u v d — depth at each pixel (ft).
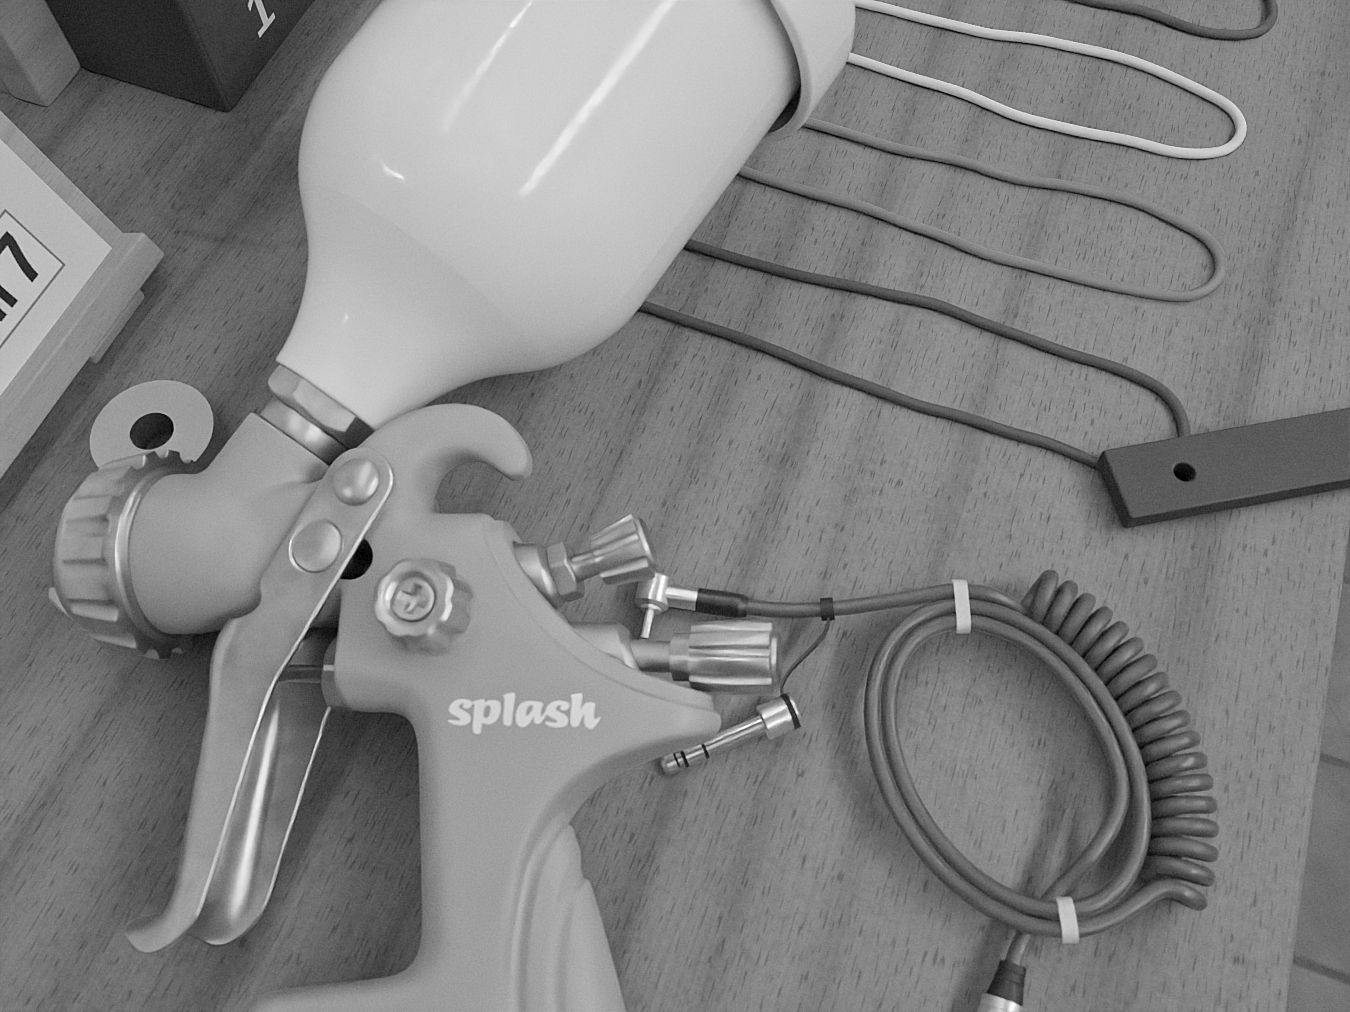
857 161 1.536
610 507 1.304
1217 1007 1.072
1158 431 1.350
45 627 1.237
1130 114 1.575
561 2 1.044
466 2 1.051
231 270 1.452
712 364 1.391
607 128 1.060
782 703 1.163
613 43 1.053
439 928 0.963
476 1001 0.936
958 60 1.621
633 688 0.992
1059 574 1.268
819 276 1.434
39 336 1.338
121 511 1.083
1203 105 1.583
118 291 1.375
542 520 1.296
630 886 1.119
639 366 1.389
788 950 1.093
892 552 1.279
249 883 1.097
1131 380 1.382
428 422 1.117
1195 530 1.293
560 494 1.311
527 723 0.995
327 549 1.058
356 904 1.111
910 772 1.170
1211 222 1.491
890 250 1.469
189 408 1.305
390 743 1.182
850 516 1.299
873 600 1.199
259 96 1.587
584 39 1.045
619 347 1.401
